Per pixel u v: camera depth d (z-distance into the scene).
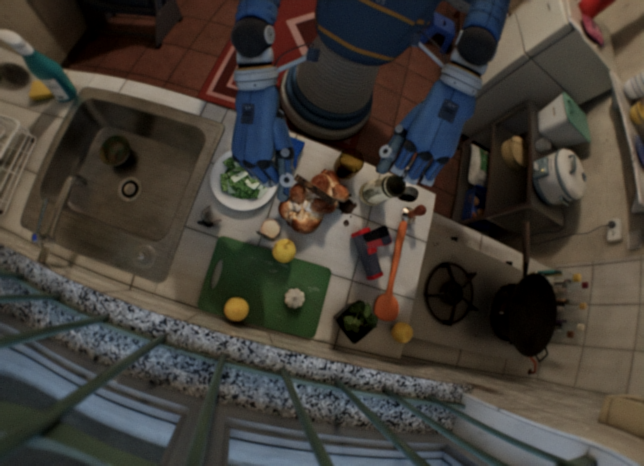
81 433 0.141
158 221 0.898
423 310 0.987
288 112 1.628
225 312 0.702
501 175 1.653
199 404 0.444
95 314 0.433
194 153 0.954
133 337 0.434
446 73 0.501
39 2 1.012
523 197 1.694
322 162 0.895
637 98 0.934
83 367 0.377
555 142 1.379
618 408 0.378
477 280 1.072
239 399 0.491
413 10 0.901
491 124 1.735
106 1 1.134
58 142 0.654
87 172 0.835
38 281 0.399
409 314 0.922
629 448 0.279
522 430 0.441
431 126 0.540
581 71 1.084
